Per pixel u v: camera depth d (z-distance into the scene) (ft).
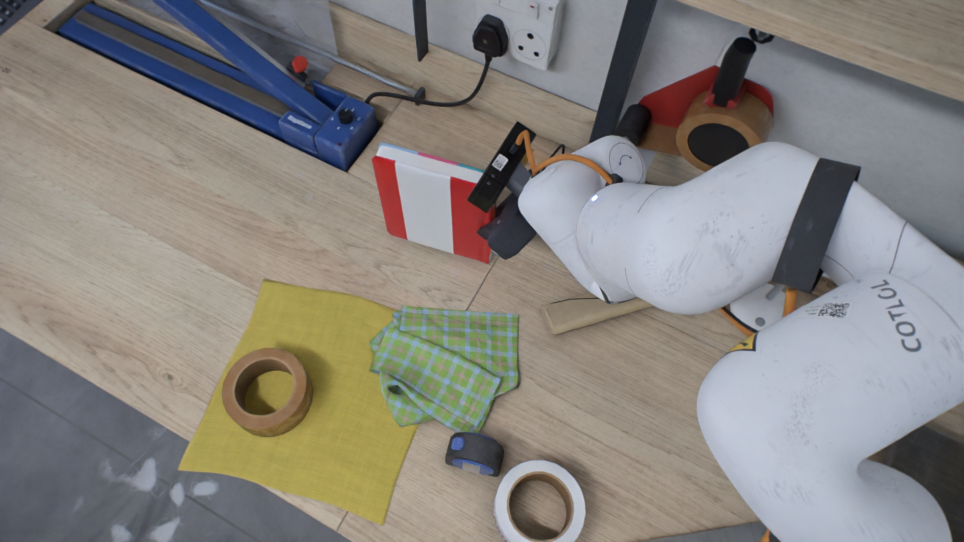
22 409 5.876
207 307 3.224
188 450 2.903
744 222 1.358
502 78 3.543
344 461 2.889
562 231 2.218
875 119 2.769
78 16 4.117
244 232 3.422
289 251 3.373
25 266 3.317
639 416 2.999
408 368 3.010
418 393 2.938
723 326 3.208
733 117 2.615
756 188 1.377
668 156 3.361
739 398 1.171
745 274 1.378
